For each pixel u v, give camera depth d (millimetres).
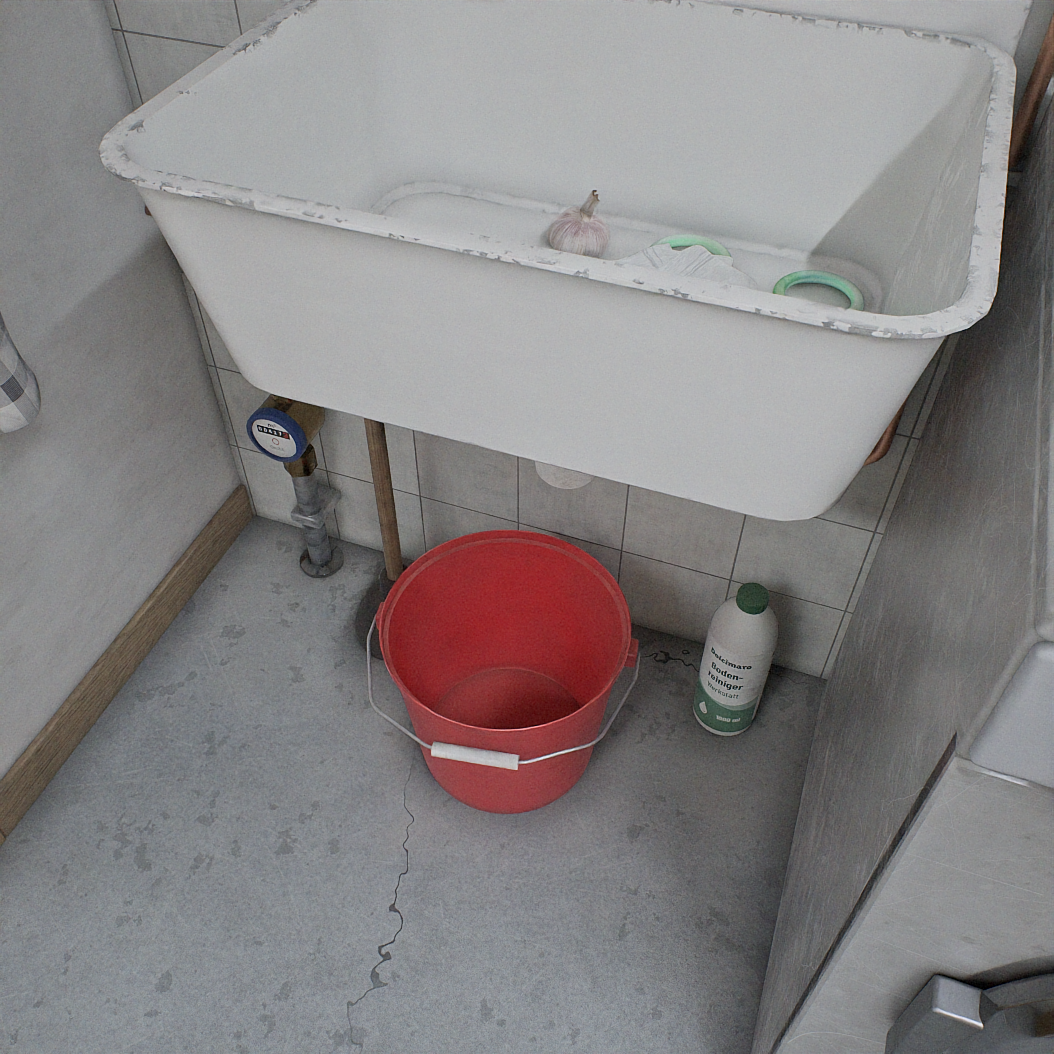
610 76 900
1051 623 419
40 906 1189
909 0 789
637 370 630
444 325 660
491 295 623
